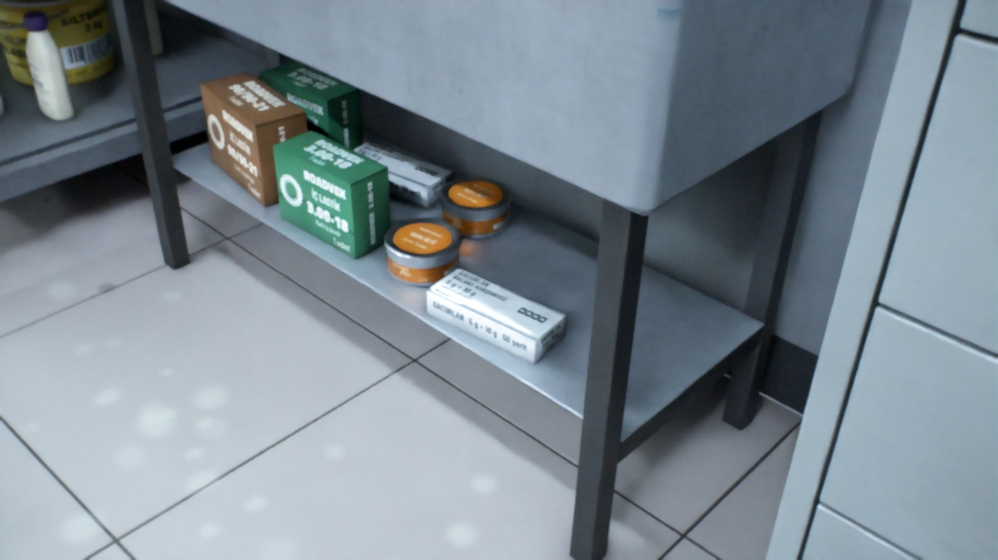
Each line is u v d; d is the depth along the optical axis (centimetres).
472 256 127.8
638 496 117.4
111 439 123.0
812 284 120.8
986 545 51.4
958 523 52.1
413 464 120.8
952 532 52.6
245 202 137.7
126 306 146.1
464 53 86.9
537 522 113.7
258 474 118.8
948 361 48.7
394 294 120.3
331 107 141.3
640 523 114.0
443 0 85.9
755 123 88.5
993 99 42.2
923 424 51.1
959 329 47.6
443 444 123.8
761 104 87.7
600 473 99.8
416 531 112.1
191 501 114.9
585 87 78.8
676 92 75.4
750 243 124.7
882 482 54.4
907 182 46.7
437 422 127.1
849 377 53.3
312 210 128.3
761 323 117.3
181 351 137.8
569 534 112.3
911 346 49.8
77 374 133.1
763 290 115.5
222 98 136.3
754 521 114.6
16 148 150.2
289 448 122.5
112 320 143.2
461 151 156.6
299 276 153.8
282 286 151.5
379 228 127.6
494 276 124.1
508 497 116.8
